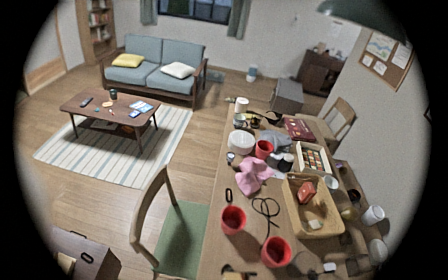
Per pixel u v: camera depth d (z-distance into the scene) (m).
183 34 3.837
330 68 3.462
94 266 0.769
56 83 2.742
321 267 0.690
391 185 1.210
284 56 3.856
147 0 3.376
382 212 1.135
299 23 3.418
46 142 1.787
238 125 1.299
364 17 0.444
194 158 1.996
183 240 0.941
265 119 1.505
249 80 3.889
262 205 0.890
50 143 1.789
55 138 1.857
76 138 1.915
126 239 1.267
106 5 3.289
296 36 3.575
